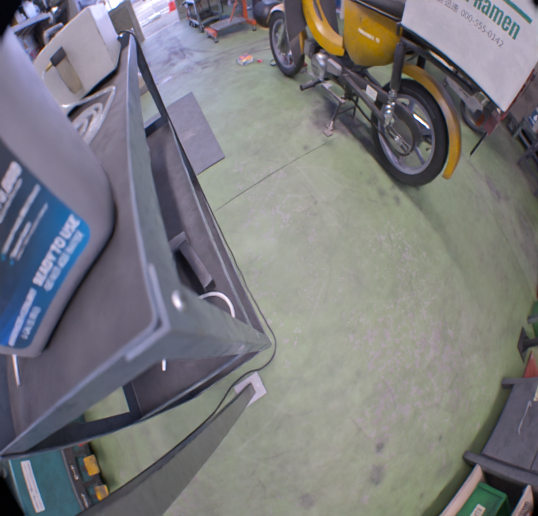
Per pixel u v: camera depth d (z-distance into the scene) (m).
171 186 0.542
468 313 0.783
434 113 0.607
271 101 1.339
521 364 0.613
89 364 0.101
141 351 0.073
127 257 0.127
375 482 0.586
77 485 0.379
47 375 0.094
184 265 0.459
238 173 1.117
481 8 0.166
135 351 0.072
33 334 0.081
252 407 0.738
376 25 0.553
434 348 0.754
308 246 0.952
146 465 0.630
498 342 0.699
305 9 0.836
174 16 3.109
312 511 0.566
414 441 0.625
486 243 0.901
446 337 0.762
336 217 0.995
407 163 1.108
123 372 0.087
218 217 1.028
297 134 1.201
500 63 0.209
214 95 1.427
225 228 1.005
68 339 0.106
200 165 1.150
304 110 1.286
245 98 1.373
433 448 0.595
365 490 0.579
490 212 0.975
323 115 1.262
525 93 1.022
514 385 0.514
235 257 0.952
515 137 1.352
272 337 0.829
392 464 0.605
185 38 2.163
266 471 0.644
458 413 0.627
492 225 0.940
